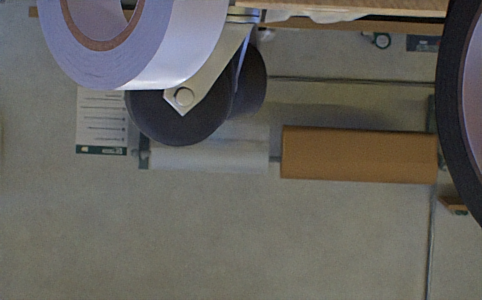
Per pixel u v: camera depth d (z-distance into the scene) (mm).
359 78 4859
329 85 4861
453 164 312
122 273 4935
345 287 4951
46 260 4926
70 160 4883
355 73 4857
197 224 4916
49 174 4888
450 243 4935
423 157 4580
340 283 4949
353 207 4915
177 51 292
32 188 4894
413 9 952
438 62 314
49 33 317
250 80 711
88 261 4928
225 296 4950
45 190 4895
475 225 4928
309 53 4846
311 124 4877
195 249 4927
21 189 4894
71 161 4884
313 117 4874
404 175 4593
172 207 4908
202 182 4898
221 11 295
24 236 4915
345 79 4842
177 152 4585
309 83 4859
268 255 4933
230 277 4941
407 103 4872
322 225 4922
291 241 4928
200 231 4920
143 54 291
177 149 4588
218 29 297
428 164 4583
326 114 4873
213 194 4904
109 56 300
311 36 4839
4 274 4931
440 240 4934
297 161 4576
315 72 4855
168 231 4918
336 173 4592
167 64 295
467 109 310
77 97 4855
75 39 309
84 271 4933
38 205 4902
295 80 4839
